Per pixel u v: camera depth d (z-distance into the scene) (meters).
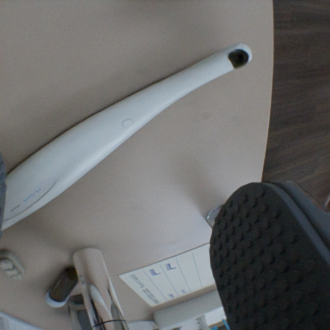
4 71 0.108
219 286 0.068
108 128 0.131
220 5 0.120
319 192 2.176
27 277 0.211
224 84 0.154
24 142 0.135
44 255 0.198
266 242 0.055
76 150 0.131
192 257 0.277
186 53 0.133
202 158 0.187
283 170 1.727
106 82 0.130
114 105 0.131
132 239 0.220
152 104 0.132
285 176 1.784
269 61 0.153
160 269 0.271
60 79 0.121
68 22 0.104
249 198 0.067
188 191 0.204
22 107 0.122
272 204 0.058
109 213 0.191
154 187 0.189
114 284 0.266
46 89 0.121
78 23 0.106
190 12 0.118
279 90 1.269
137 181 0.180
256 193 0.065
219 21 0.126
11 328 0.263
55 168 0.131
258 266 0.055
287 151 1.610
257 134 0.190
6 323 0.232
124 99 0.132
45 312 0.269
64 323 0.308
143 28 0.117
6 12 0.090
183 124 0.163
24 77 0.113
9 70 0.108
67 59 0.115
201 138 0.175
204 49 0.135
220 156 0.191
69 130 0.132
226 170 0.204
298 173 1.826
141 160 0.170
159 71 0.135
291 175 1.806
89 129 0.129
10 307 0.240
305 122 1.497
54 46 0.109
